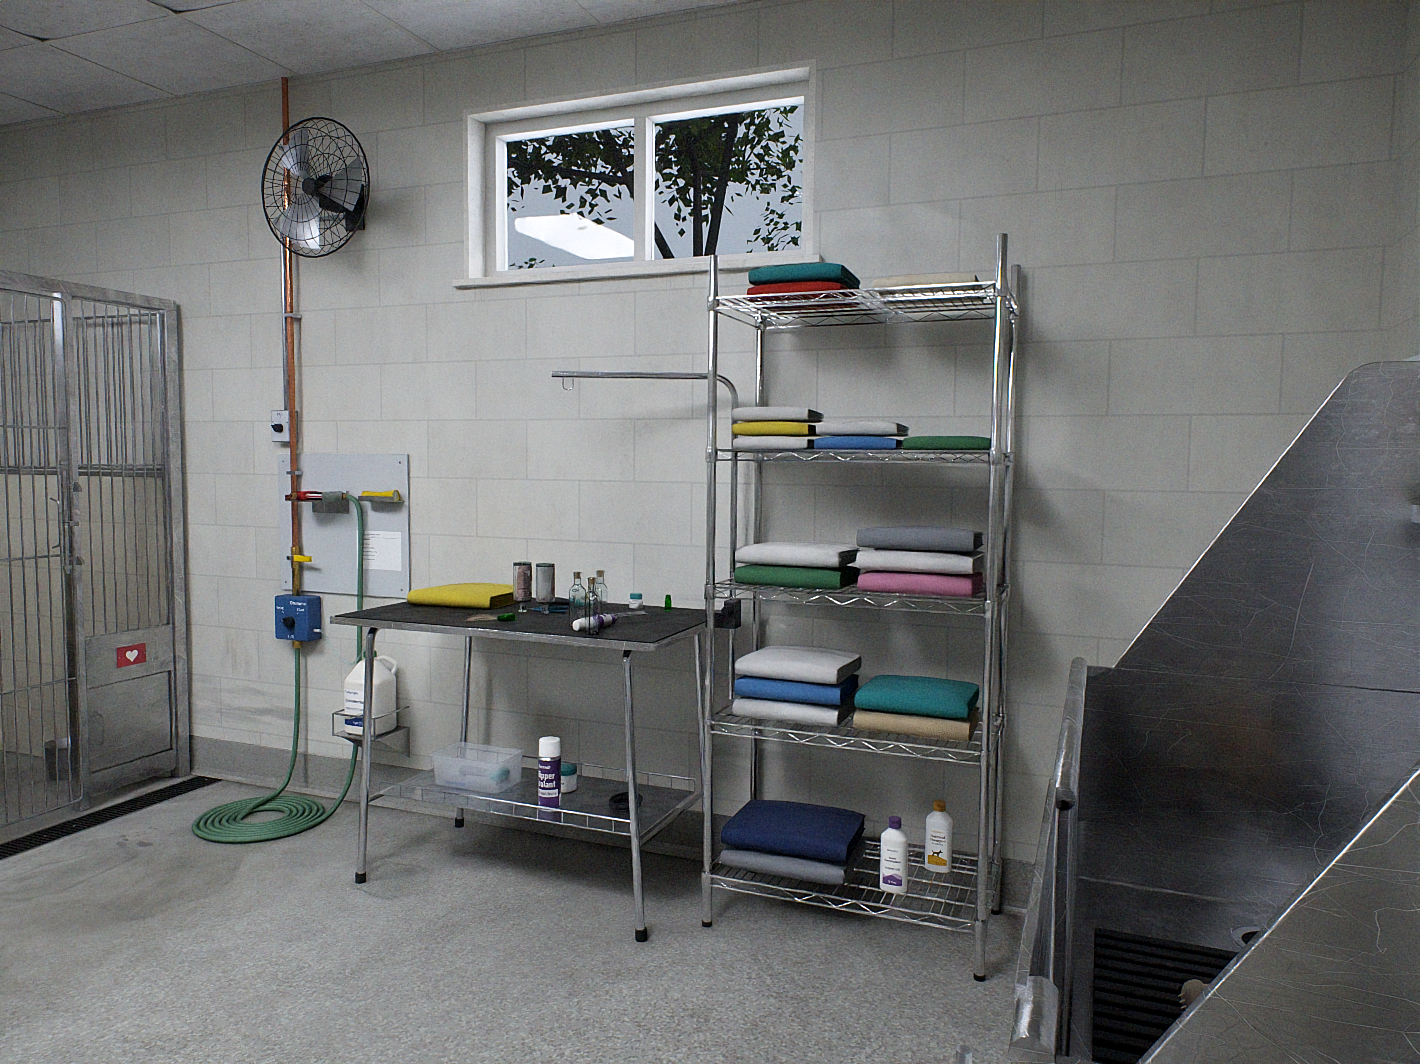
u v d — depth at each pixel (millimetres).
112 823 3497
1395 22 2408
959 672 2894
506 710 3486
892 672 2967
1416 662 1638
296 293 3711
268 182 3726
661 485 3208
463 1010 2333
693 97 3187
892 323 2871
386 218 3538
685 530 3187
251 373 3818
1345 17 2445
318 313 3679
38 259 4210
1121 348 2677
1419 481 1620
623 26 3153
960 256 2817
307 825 3445
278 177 3706
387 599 3648
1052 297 2733
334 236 3629
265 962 2547
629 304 3208
